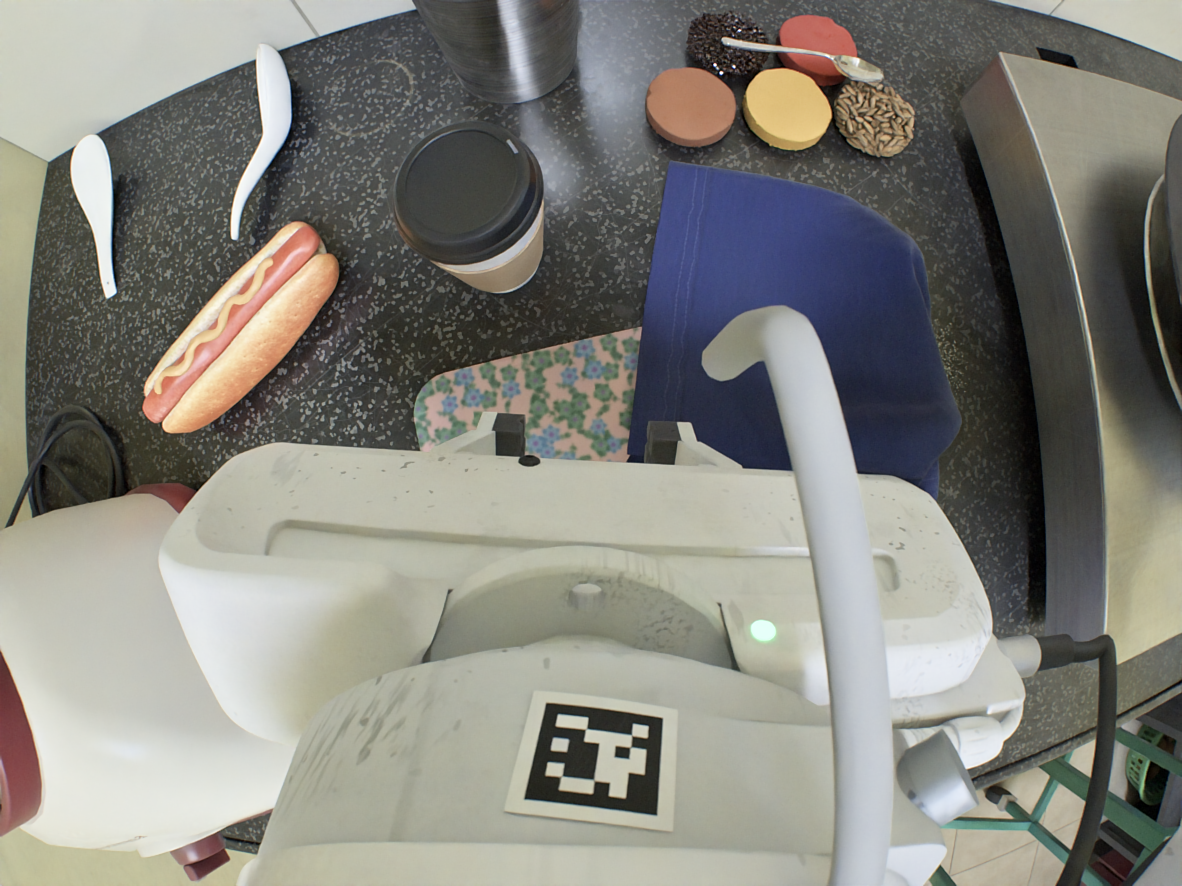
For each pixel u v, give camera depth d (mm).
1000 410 327
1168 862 65
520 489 151
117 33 263
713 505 149
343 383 345
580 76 343
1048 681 320
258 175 334
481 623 111
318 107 350
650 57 341
